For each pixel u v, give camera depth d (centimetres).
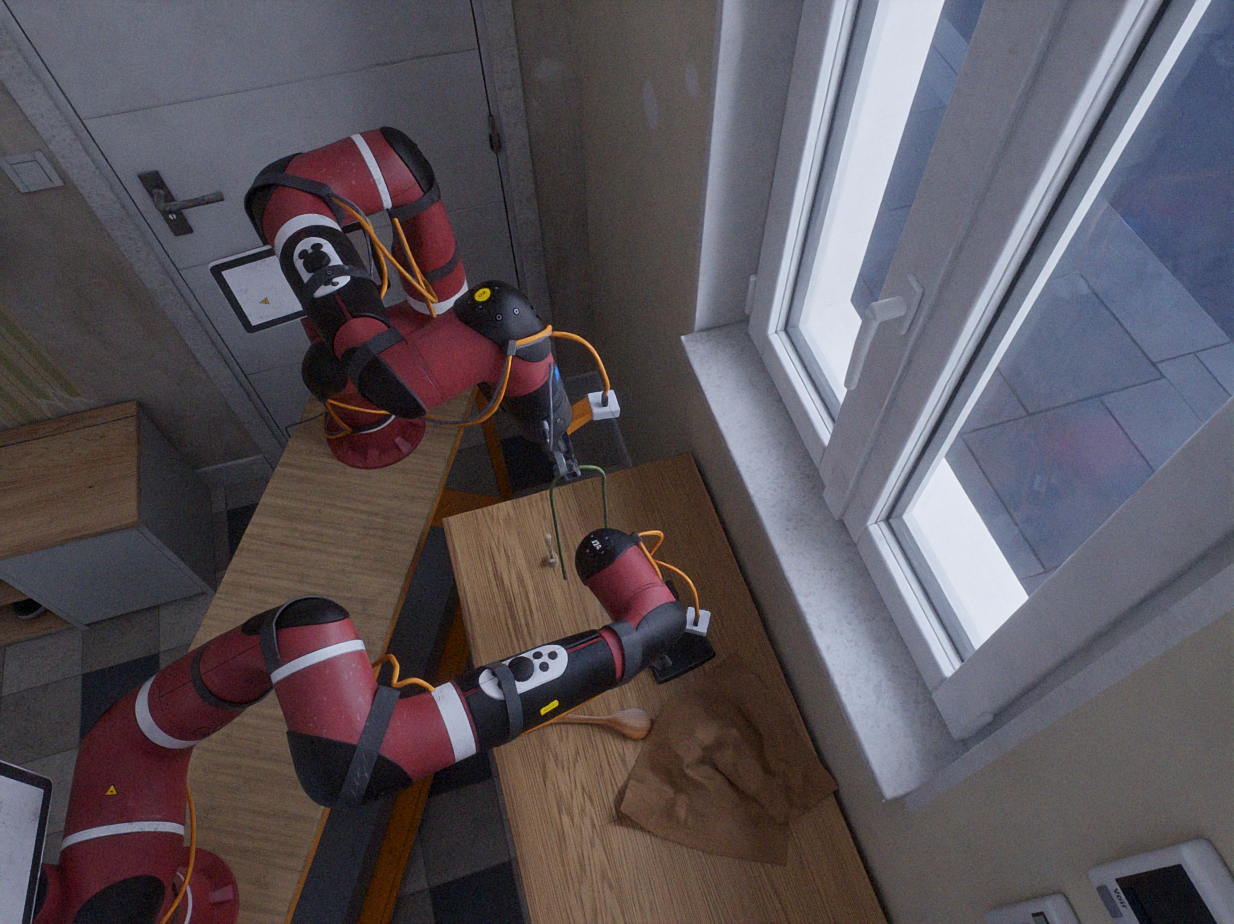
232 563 165.9
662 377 182.2
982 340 86.1
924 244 83.9
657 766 135.5
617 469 264.6
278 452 256.5
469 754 97.9
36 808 102.7
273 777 144.9
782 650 146.7
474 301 91.7
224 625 159.3
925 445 102.8
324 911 178.8
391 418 173.3
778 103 113.0
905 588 113.7
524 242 217.7
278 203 108.7
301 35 160.8
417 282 126.2
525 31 173.2
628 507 161.8
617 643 104.8
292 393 239.2
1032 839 80.2
